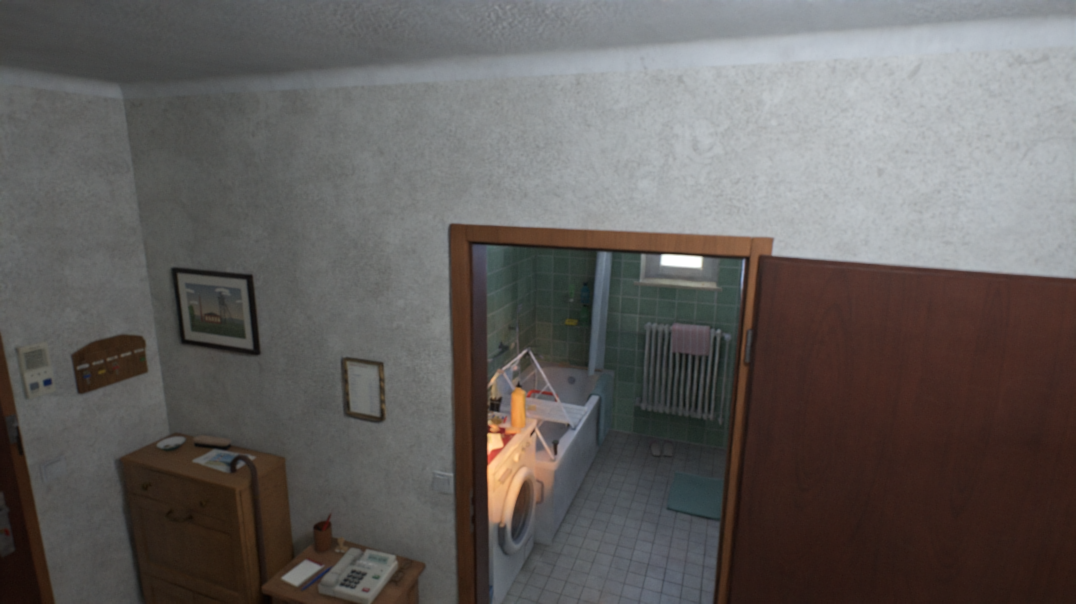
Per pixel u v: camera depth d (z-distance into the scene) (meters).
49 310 2.090
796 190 1.470
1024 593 1.307
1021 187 1.303
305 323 2.163
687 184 1.564
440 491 2.079
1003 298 1.230
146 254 2.406
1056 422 1.221
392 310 2.006
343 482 2.257
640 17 1.232
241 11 1.215
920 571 1.412
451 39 1.449
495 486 2.662
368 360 2.079
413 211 1.895
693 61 1.496
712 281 4.579
